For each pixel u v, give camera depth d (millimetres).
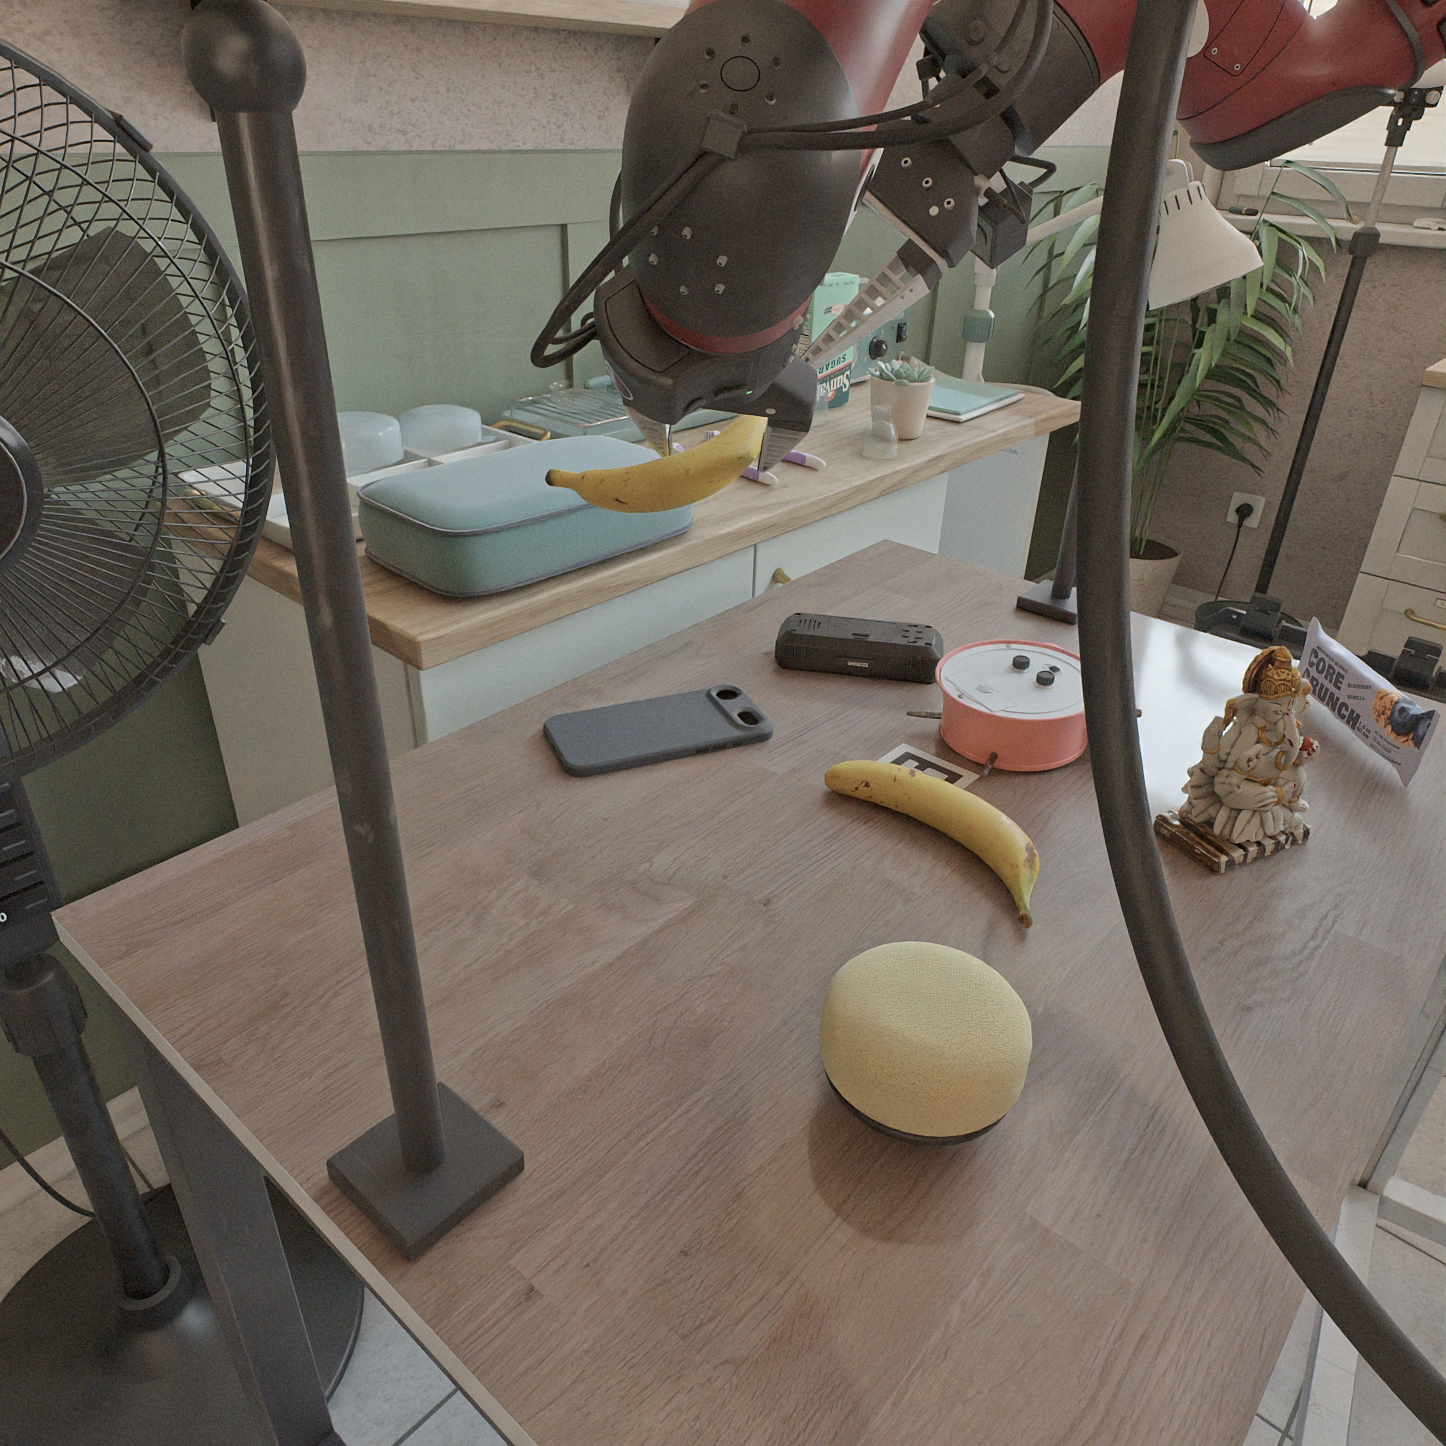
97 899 614
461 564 882
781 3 382
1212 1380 396
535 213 1366
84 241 648
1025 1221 451
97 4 963
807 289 446
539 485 952
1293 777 668
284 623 1022
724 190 384
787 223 397
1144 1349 405
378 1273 425
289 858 652
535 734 787
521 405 1468
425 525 881
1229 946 605
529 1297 417
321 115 1140
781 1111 497
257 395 727
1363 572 2227
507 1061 519
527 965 577
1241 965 591
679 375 496
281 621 1025
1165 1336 410
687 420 1402
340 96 1147
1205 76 648
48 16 940
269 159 264
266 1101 494
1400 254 2380
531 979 568
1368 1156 1184
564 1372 392
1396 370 2462
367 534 954
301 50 260
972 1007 472
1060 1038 541
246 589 1053
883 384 1361
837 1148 480
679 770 750
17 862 813
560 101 1348
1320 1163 480
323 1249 1226
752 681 869
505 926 604
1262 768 653
